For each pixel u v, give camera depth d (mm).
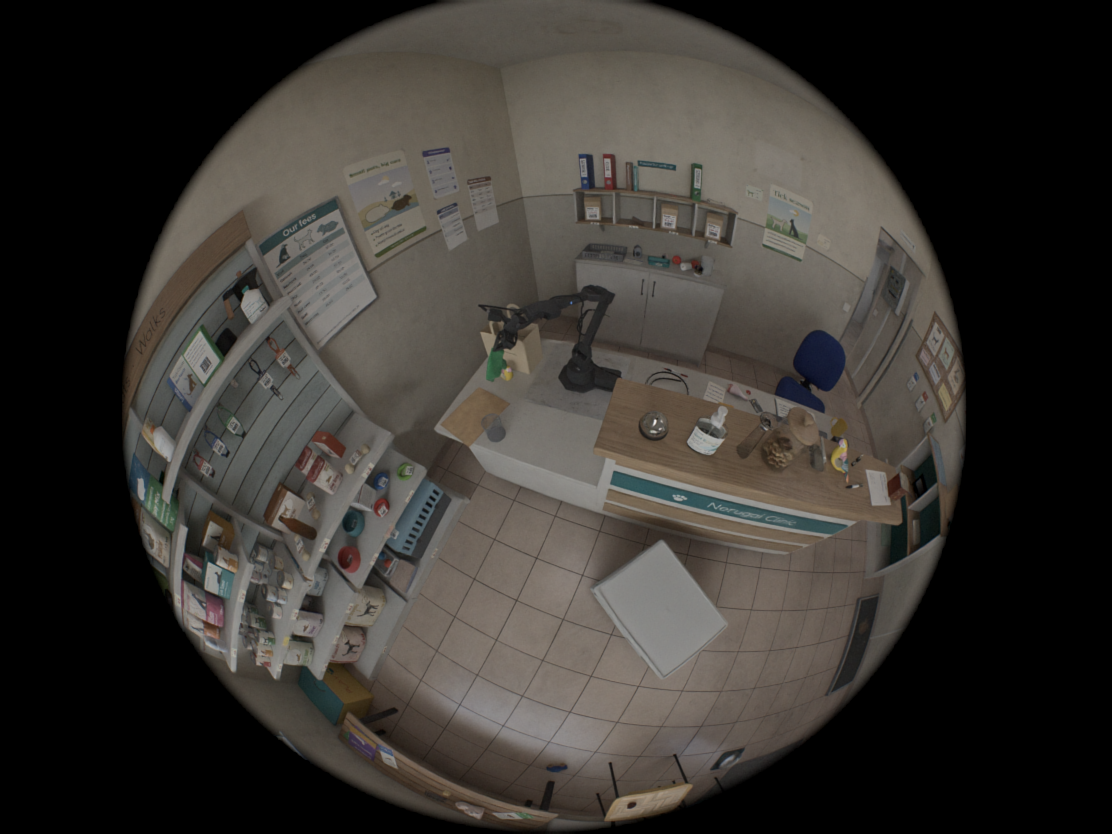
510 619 1216
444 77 548
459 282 1631
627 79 679
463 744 572
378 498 1195
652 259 1834
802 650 555
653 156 1213
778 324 1734
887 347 975
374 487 1238
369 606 1022
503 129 1267
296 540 683
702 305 1765
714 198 1265
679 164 1177
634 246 1839
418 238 1182
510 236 1969
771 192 936
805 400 1278
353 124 426
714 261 1681
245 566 347
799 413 451
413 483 1238
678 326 2021
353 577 913
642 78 627
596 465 985
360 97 313
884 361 1043
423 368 1572
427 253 1288
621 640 1061
